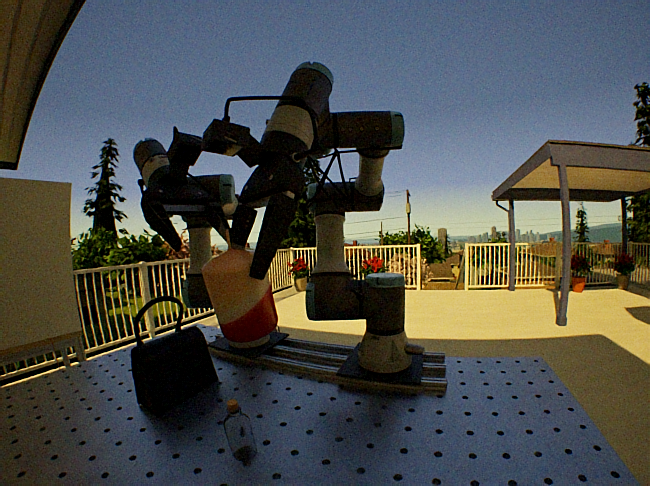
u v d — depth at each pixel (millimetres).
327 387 497
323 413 412
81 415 288
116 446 250
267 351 676
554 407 304
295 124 270
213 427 351
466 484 216
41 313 721
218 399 437
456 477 231
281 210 237
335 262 538
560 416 278
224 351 657
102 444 242
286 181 236
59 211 822
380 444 320
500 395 387
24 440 179
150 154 340
